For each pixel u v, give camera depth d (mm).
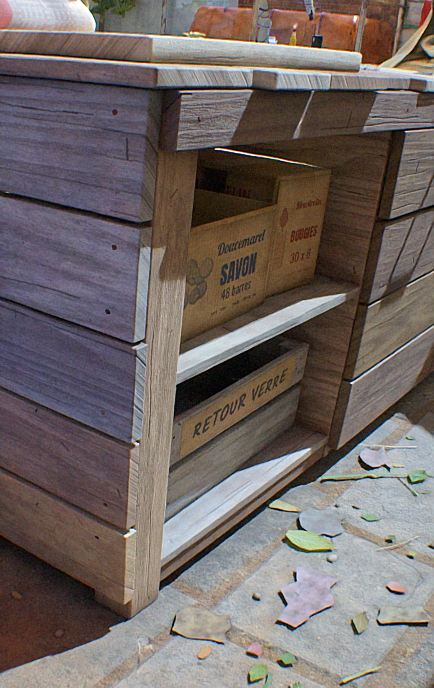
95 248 695
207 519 1022
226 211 995
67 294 739
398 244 1156
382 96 916
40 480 884
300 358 1190
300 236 1044
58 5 1254
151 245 681
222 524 1055
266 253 973
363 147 1053
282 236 1008
